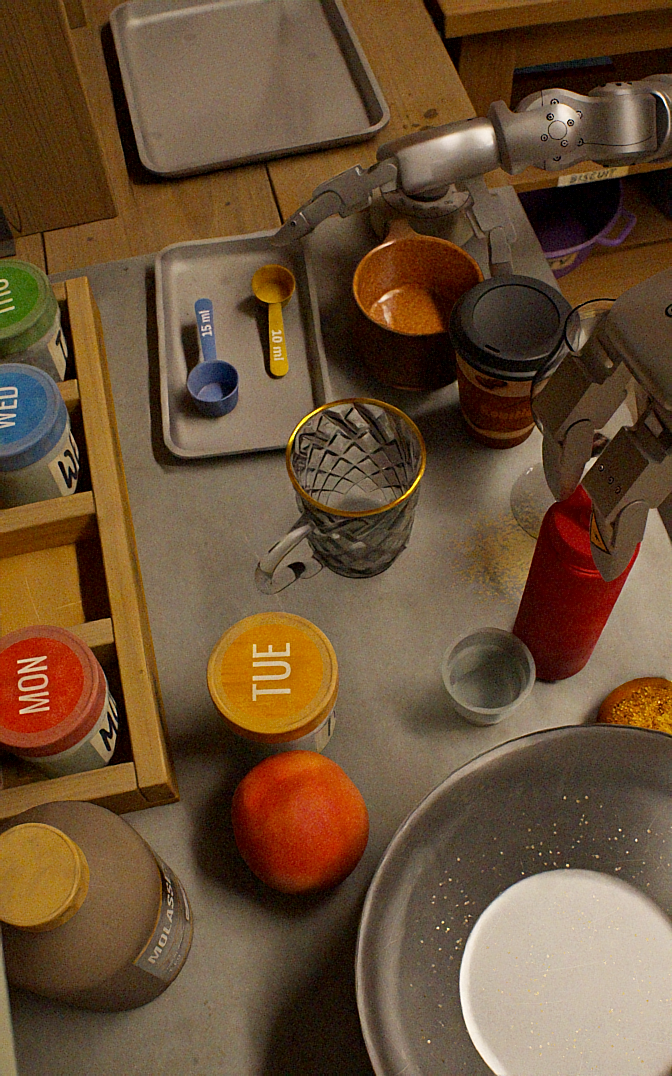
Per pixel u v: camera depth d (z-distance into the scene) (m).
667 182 1.756
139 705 0.647
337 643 0.713
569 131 0.728
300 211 0.748
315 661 0.610
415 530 0.751
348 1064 0.591
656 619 0.714
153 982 0.571
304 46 1.002
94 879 0.493
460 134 0.727
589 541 0.549
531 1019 0.598
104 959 0.495
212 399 0.801
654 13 1.220
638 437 0.464
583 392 0.491
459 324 0.690
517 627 0.676
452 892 0.603
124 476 0.771
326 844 0.584
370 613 0.722
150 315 0.848
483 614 0.720
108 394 0.782
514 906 0.628
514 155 0.736
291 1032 0.600
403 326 0.818
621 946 0.615
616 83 0.734
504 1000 0.603
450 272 0.808
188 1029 0.601
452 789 0.565
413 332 0.815
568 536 0.551
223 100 0.967
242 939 0.625
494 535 0.747
